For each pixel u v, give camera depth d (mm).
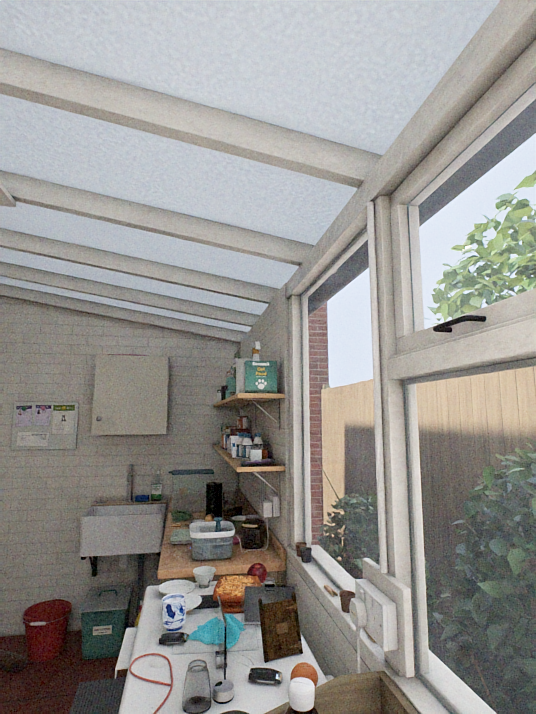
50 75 985
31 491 3066
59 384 3199
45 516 3061
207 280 2228
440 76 866
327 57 864
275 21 805
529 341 570
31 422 3114
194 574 1584
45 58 983
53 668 2542
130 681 1025
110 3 822
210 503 2556
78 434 3177
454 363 728
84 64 983
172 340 3402
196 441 3330
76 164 1407
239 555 1875
